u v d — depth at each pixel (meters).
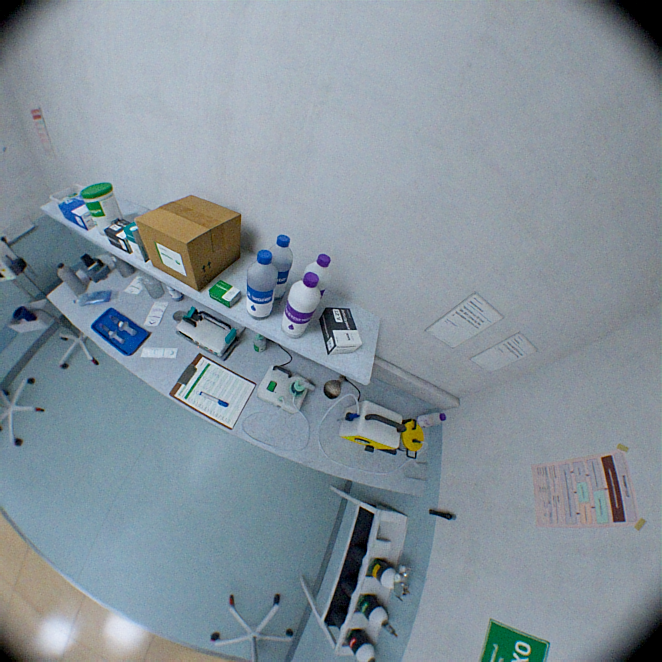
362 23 0.118
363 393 0.955
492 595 0.228
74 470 0.713
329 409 0.850
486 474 0.536
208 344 0.743
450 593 0.328
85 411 0.951
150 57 0.157
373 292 0.577
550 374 0.474
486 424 0.656
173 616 0.461
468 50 0.104
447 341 0.611
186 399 0.657
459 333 0.565
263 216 0.490
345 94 0.225
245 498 1.131
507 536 0.329
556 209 0.217
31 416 0.681
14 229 0.448
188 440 1.206
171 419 1.232
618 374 0.242
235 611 0.586
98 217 0.367
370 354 0.540
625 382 0.216
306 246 0.529
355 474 0.722
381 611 0.407
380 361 0.811
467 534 0.448
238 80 0.225
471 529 0.449
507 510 0.386
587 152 0.115
